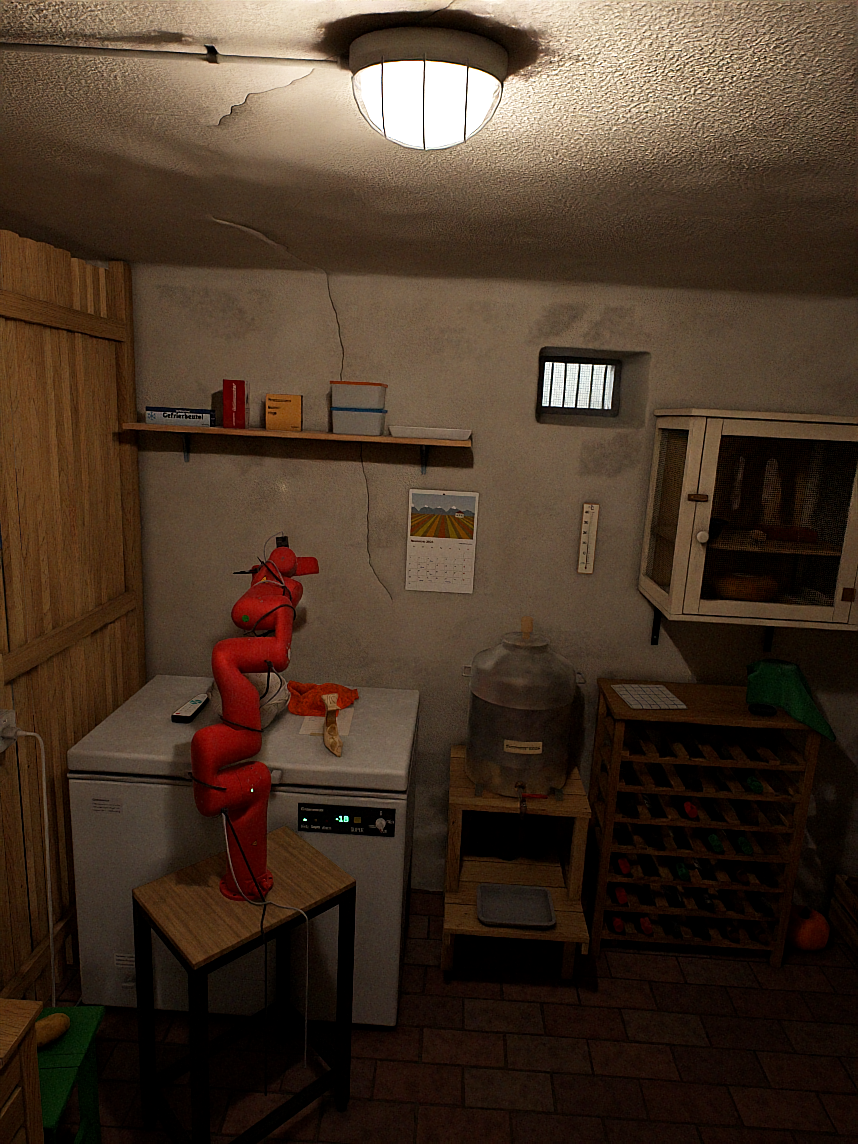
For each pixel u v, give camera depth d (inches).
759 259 73.89
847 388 94.00
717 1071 82.23
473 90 34.07
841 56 33.55
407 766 79.01
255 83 39.45
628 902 97.96
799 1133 75.58
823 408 94.75
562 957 94.04
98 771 78.74
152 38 35.26
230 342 95.47
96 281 87.32
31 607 78.01
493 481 98.23
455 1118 75.16
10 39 36.13
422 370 95.45
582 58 35.21
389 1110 75.67
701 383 94.45
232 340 95.38
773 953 98.37
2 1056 44.66
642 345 93.79
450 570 100.60
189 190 60.14
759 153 45.83
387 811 78.36
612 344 93.86
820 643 101.19
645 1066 82.42
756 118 40.65
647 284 90.30
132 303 94.63
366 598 102.13
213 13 32.79
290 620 68.38
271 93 40.58
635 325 93.33
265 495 99.56
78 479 85.75
